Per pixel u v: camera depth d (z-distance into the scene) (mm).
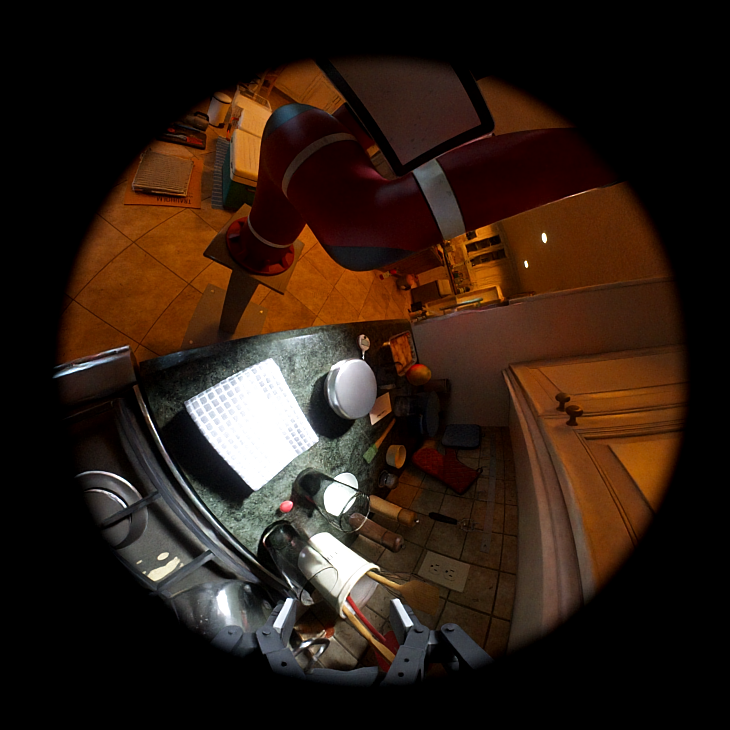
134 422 107
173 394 154
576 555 56
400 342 659
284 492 267
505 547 237
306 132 86
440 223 149
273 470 213
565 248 923
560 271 1156
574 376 324
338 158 113
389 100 80
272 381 225
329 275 1590
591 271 693
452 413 846
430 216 144
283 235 292
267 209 221
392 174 1610
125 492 73
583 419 191
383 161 1602
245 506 203
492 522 311
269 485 248
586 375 298
